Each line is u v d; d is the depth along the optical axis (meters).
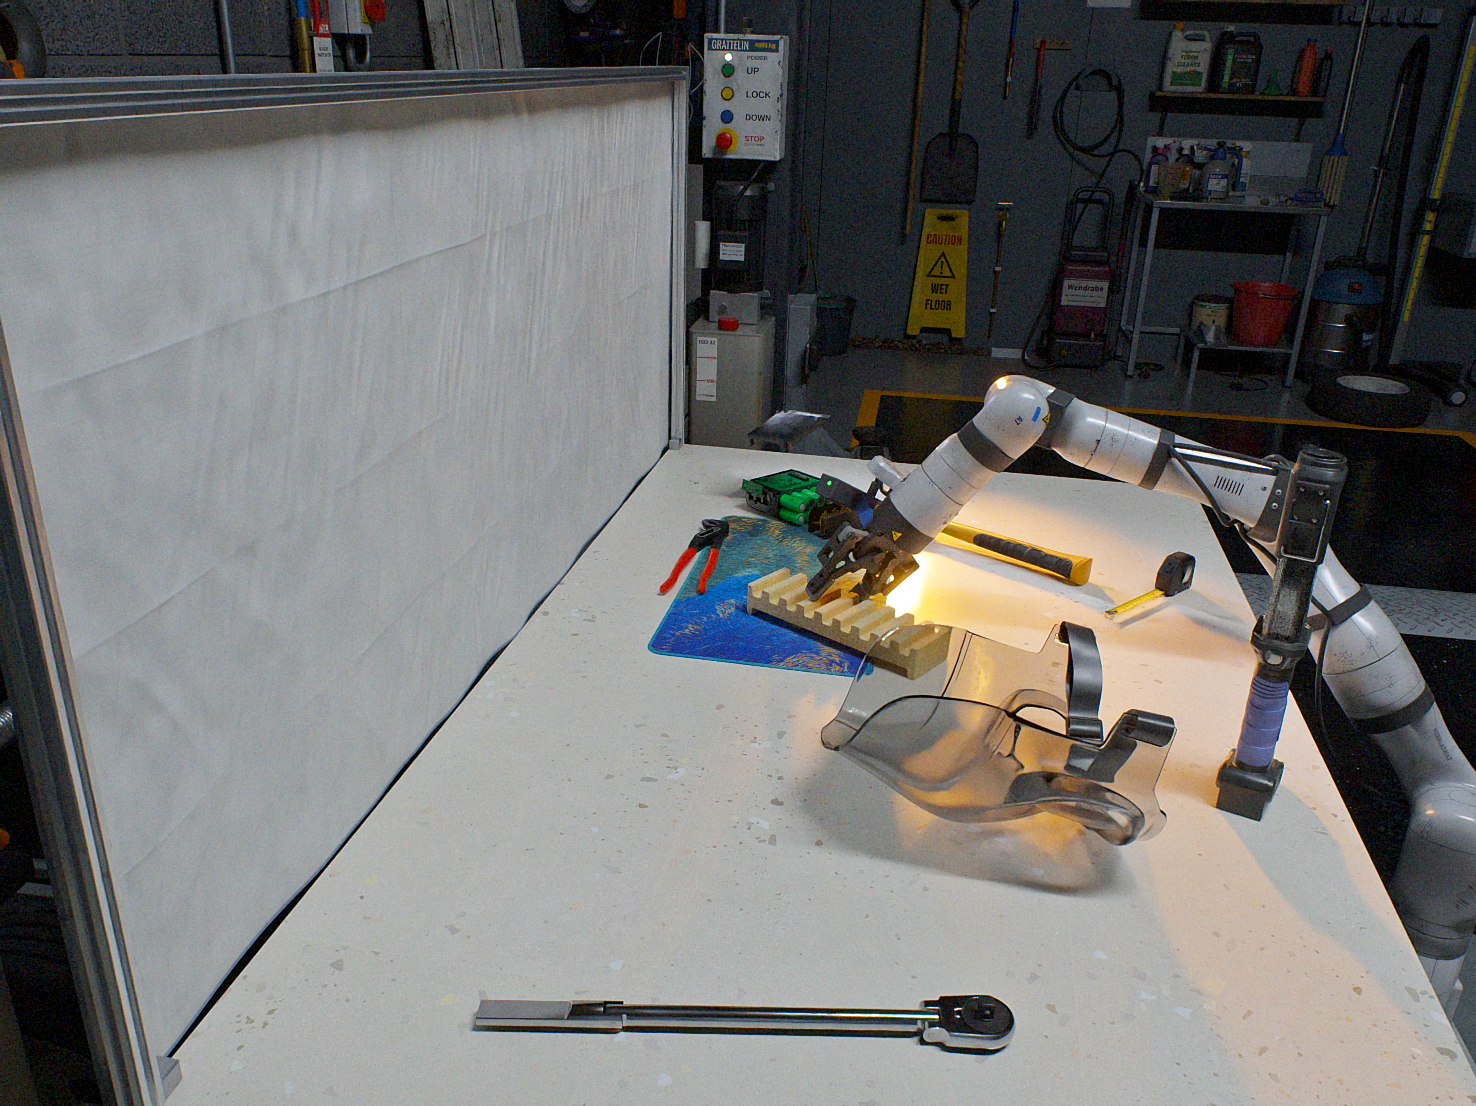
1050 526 1.808
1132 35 5.554
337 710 1.011
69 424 0.671
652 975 0.907
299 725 0.954
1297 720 1.292
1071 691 1.167
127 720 0.745
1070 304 5.750
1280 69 5.510
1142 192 5.696
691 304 3.379
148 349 0.729
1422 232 5.485
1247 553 3.684
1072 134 5.755
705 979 0.905
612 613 1.485
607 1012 0.850
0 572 0.620
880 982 0.908
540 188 1.370
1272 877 1.040
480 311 1.231
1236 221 5.785
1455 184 5.572
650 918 0.967
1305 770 1.200
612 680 1.328
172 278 0.746
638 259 1.794
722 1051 0.840
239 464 0.840
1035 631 1.474
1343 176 5.566
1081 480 2.012
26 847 1.524
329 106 0.902
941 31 5.676
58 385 0.660
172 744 0.793
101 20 1.934
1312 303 5.584
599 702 1.283
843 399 5.189
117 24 1.972
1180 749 1.230
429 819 1.081
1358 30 5.401
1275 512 1.291
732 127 2.881
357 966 0.907
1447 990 1.384
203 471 0.800
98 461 0.696
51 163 0.638
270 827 0.933
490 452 1.298
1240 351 6.011
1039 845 1.072
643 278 1.840
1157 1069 0.837
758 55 2.810
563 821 1.084
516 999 0.880
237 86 0.751
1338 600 1.338
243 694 0.877
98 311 0.683
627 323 1.772
